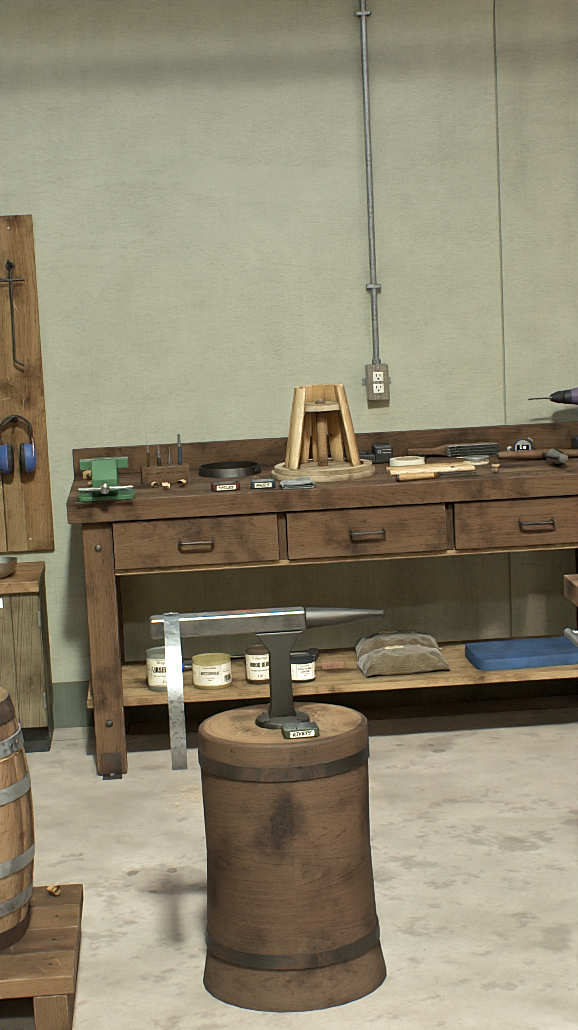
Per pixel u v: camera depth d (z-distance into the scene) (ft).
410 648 18.937
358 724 12.798
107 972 13.460
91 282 19.494
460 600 20.336
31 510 19.758
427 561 20.239
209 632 12.725
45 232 19.377
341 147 19.463
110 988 13.171
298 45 19.265
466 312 19.836
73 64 19.128
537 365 19.984
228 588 20.123
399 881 15.034
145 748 19.280
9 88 19.119
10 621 18.856
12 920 12.703
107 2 19.055
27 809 12.747
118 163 19.320
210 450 19.784
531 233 19.753
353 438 18.697
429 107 19.464
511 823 16.339
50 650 20.087
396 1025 12.340
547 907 14.315
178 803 17.368
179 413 19.782
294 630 12.778
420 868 15.312
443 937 13.816
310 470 18.461
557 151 19.636
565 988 12.801
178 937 14.064
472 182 19.622
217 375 19.747
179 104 19.271
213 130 19.338
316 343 19.771
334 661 19.162
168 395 19.743
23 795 12.692
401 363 19.872
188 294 19.589
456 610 20.350
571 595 13.830
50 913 13.347
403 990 12.897
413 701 20.479
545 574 20.360
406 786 17.555
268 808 12.473
